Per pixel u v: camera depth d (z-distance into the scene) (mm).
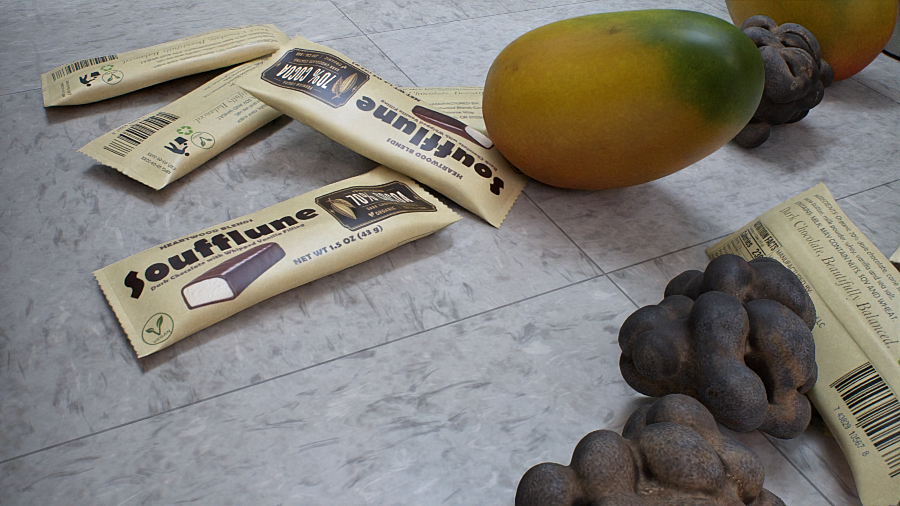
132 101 478
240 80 403
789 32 444
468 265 362
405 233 355
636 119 336
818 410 283
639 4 648
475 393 300
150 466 267
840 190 428
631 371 278
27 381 295
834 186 431
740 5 520
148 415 285
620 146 351
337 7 614
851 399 271
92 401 289
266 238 342
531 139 370
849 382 276
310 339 320
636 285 356
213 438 278
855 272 305
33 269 347
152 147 405
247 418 286
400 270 357
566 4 639
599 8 635
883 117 503
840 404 274
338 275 353
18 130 445
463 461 275
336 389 299
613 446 210
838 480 273
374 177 397
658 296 350
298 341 319
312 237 344
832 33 491
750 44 314
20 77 500
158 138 410
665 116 329
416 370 309
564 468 211
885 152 465
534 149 374
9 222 375
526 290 350
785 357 256
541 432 286
